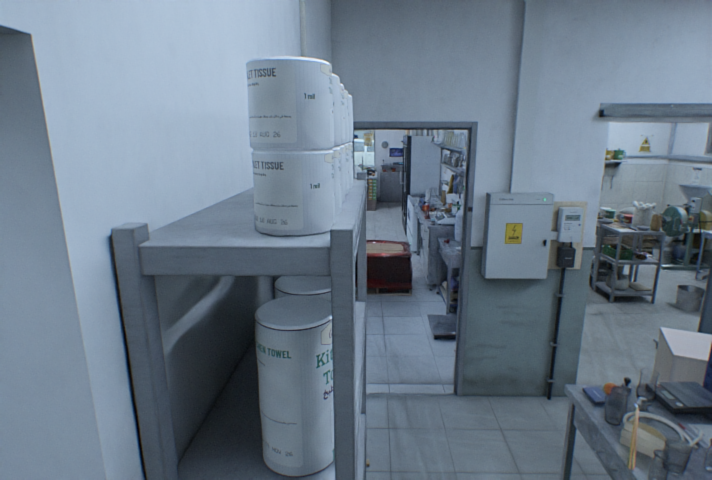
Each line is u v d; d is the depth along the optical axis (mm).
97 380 450
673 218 6615
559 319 3211
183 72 648
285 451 580
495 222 2967
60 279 413
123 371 497
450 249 4869
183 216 651
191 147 678
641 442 1625
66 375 437
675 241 7091
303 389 558
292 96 472
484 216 3078
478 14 2769
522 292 3209
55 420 450
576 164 2984
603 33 2786
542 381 3380
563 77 2852
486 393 3411
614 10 2753
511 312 3247
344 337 489
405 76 2863
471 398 3386
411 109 2912
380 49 2826
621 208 7823
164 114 590
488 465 2702
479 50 2819
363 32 2803
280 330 538
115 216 480
